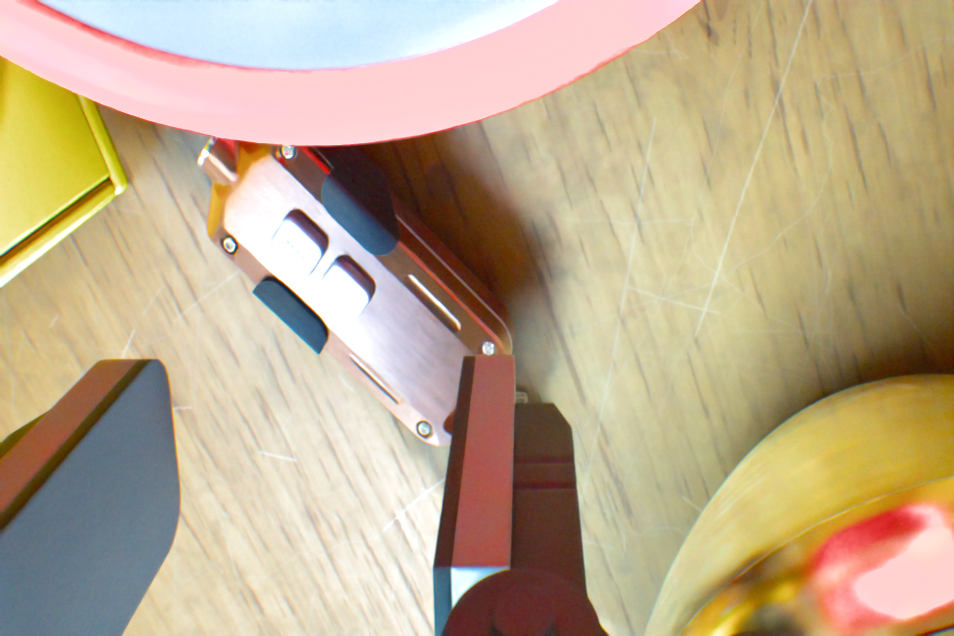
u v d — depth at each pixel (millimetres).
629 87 138
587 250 148
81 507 82
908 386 124
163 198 154
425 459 166
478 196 147
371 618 181
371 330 139
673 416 156
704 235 144
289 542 177
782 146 138
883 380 136
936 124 134
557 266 149
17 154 129
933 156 135
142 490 95
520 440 90
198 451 172
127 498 92
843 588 93
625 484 163
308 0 56
